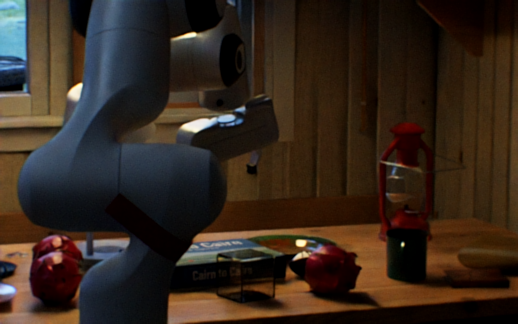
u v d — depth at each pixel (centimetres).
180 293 253.6
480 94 347.0
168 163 164.6
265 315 237.7
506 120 334.8
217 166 166.8
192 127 235.5
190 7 183.3
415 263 263.9
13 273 269.2
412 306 245.8
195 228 166.7
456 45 358.4
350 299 249.7
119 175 163.8
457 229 318.3
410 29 365.8
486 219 346.8
